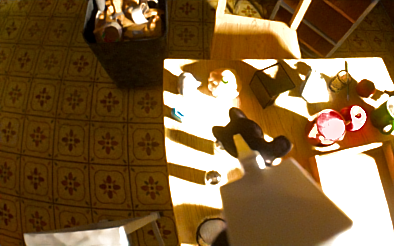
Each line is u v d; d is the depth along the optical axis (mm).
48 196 572
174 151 474
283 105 664
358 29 2198
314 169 559
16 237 324
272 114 635
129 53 875
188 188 437
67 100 897
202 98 581
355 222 90
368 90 753
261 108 633
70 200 633
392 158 644
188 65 616
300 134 631
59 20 1087
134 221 449
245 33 1121
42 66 893
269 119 623
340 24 1737
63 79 938
